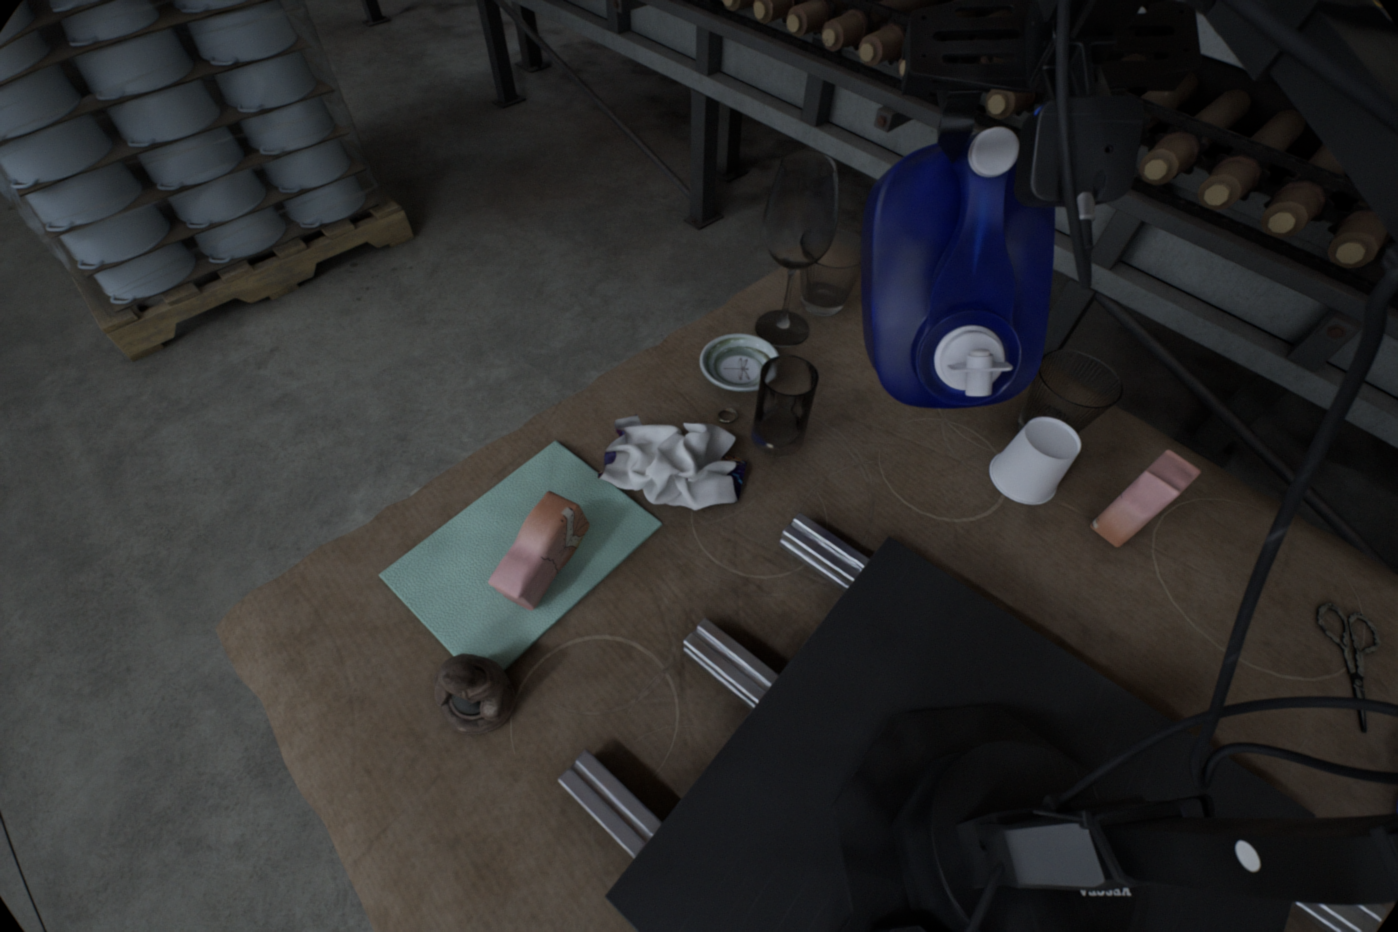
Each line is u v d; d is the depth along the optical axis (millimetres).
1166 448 730
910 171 506
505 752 520
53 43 1586
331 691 545
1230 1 144
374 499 1730
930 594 573
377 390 1965
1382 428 1282
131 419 1874
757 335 822
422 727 529
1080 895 371
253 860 1229
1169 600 615
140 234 1882
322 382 1980
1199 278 1435
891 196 524
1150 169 1046
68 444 1814
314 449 1825
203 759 1334
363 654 564
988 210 456
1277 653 585
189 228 1983
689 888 437
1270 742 537
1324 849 188
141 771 1315
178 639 1485
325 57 3382
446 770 510
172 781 1307
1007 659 539
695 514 660
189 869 1216
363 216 2479
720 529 650
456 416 1911
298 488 1745
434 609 587
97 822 1256
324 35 3555
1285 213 949
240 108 1884
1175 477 581
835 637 547
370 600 595
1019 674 531
